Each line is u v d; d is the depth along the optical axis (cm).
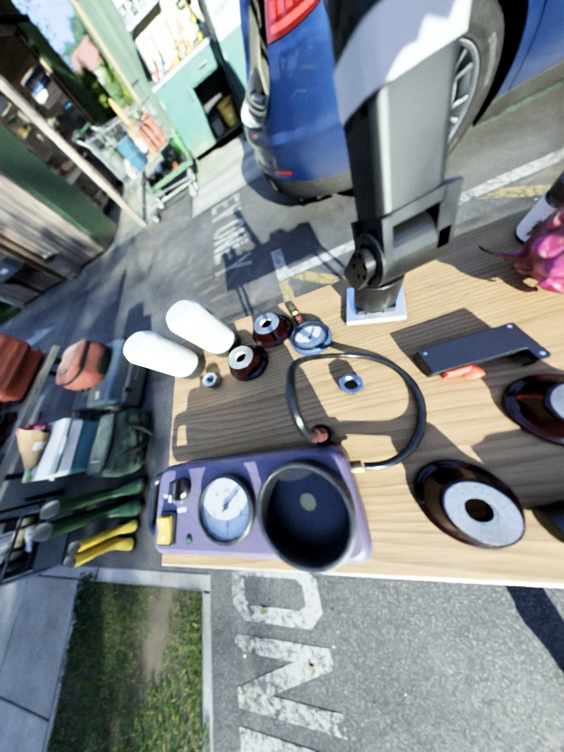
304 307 34.4
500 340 20.0
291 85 91.5
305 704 65.0
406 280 28.9
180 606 90.0
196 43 247.2
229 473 20.6
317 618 71.5
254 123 131.7
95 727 84.7
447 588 62.9
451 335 23.9
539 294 22.1
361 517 15.6
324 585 74.3
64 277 386.6
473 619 58.8
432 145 12.2
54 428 121.9
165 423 137.7
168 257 242.8
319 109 95.8
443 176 13.5
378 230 15.4
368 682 61.8
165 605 92.6
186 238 243.9
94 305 276.7
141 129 221.9
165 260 242.8
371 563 19.0
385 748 56.2
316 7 73.8
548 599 55.4
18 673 108.2
